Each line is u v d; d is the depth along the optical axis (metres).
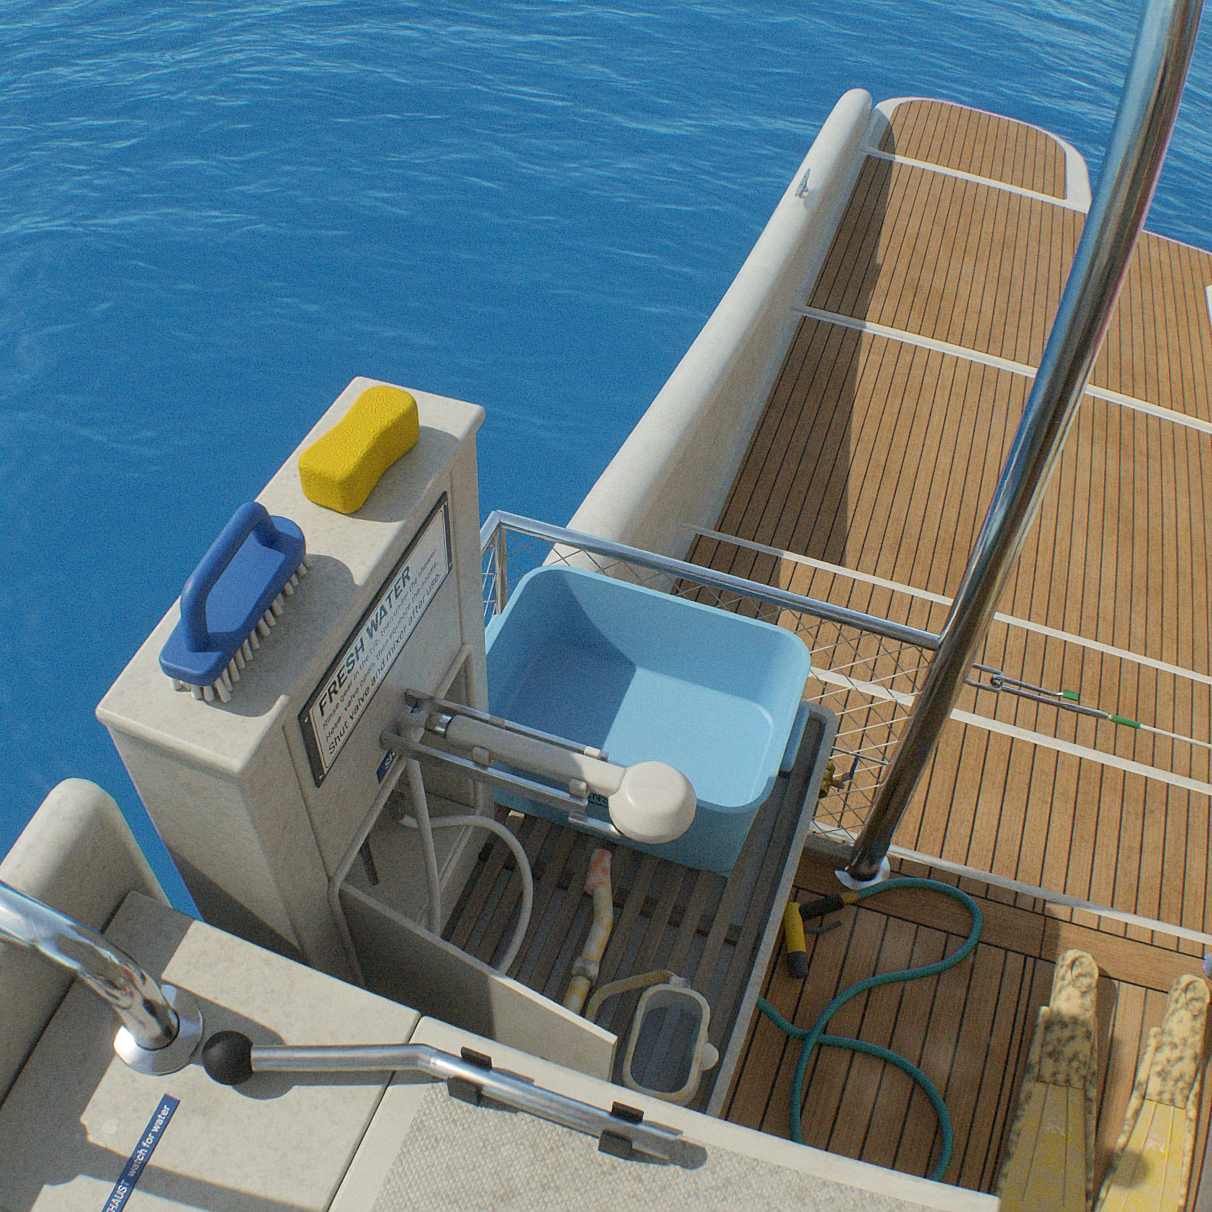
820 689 2.643
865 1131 1.731
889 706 2.616
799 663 1.559
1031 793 2.465
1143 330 4.610
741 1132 0.834
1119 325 4.619
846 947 1.952
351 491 0.912
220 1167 0.796
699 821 1.426
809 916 1.968
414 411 0.962
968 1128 1.730
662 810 0.972
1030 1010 1.869
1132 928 1.971
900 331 4.480
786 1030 1.808
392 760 1.077
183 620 0.770
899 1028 1.851
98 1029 0.862
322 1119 0.828
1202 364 4.477
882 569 3.597
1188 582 3.614
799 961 1.896
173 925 0.930
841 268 4.763
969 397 4.207
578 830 1.562
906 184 5.329
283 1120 0.826
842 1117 1.748
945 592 3.542
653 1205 0.793
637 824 0.976
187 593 0.762
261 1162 0.802
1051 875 2.327
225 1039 0.825
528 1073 0.862
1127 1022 1.847
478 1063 0.845
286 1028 0.876
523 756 1.007
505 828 1.427
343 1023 0.882
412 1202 0.788
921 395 4.198
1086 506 3.836
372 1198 0.789
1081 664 3.039
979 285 4.743
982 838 2.387
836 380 4.233
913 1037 1.840
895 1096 1.771
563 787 1.483
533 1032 1.015
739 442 3.983
